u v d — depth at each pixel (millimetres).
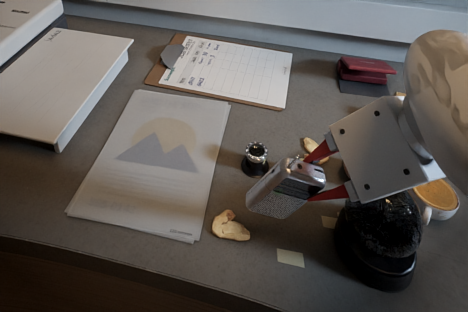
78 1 1139
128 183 656
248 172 681
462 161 251
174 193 642
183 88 875
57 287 675
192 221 599
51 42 938
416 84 323
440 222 615
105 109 816
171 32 1090
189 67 942
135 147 725
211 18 1062
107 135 753
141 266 543
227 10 996
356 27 936
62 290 676
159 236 580
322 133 770
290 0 942
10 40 852
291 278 534
